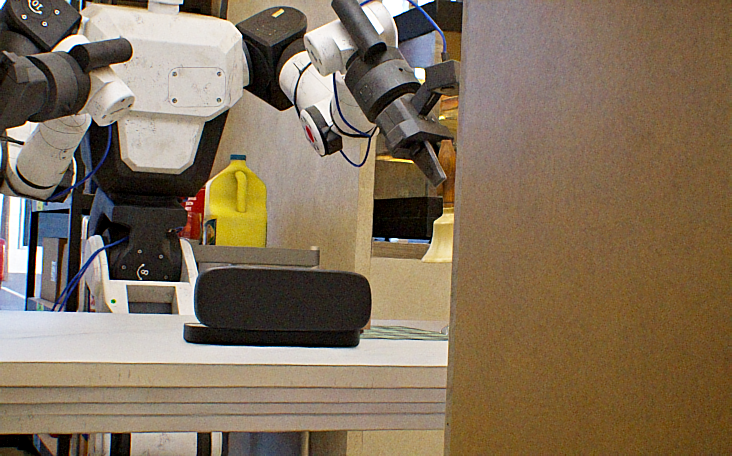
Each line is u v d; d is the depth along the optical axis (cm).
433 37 326.3
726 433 32.9
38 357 113.1
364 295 140.7
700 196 34.6
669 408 35.5
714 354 33.6
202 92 217.3
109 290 215.5
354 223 318.4
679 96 35.8
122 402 112.9
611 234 38.9
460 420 48.9
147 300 220.7
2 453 532.6
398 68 179.5
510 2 46.6
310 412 120.4
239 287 136.0
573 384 40.7
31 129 205.1
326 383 119.0
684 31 35.8
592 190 40.2
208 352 126.4
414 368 122.3
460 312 49.4
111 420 112.5
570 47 42.1
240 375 115.9
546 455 42.2
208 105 218.0
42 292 538.1
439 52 325.7
